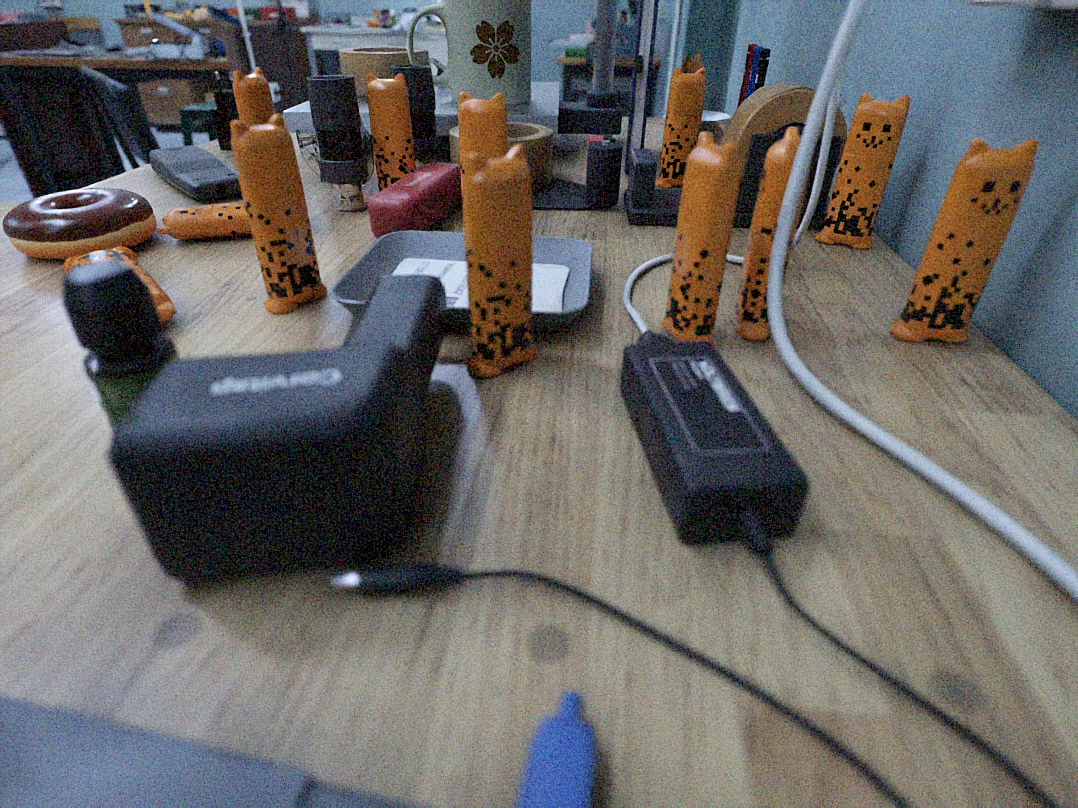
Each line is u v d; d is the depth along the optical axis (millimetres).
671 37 2479
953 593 204
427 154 608
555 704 170
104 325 229
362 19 5009
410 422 211
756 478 208
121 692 172
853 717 168
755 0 1027
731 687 175
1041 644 188
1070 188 306
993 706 171
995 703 172
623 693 173
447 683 175
